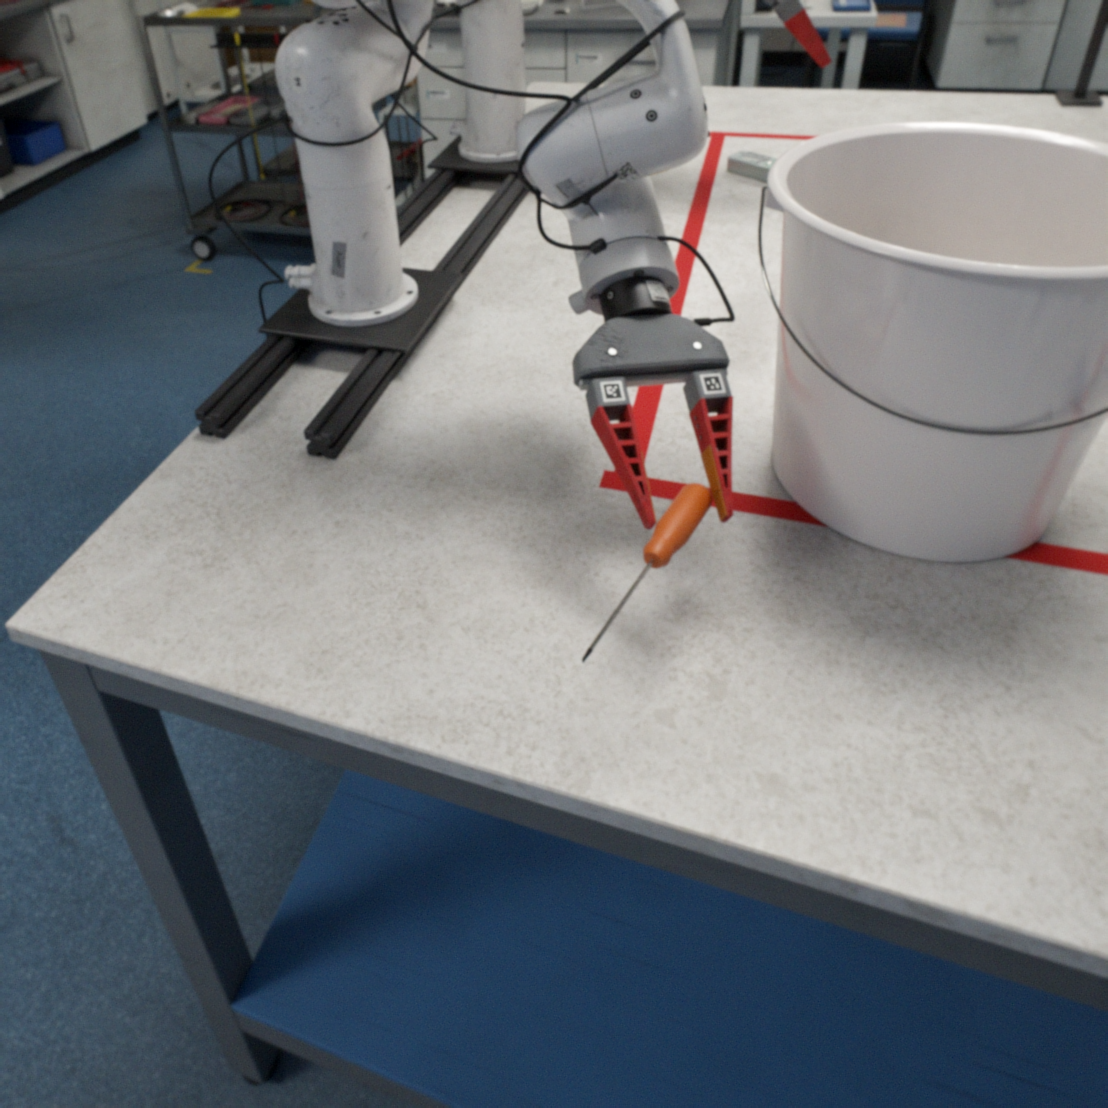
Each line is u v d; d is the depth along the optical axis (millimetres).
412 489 782
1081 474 737
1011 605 627
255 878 1334
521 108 1369
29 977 1240
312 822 1403
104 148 4388
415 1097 927
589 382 651
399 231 1209
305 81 836
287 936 1044
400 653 630
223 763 1503
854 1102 876
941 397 584
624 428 629
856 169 739
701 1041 927
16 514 2102
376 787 1196
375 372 894
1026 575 650
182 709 669
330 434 810
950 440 599
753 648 612
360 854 1120
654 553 571
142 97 4753
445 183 1354
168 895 879
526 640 632
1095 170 665
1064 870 475
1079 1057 893
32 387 2589
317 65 825
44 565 1946
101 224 3647
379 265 953
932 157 734
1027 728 547
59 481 2199
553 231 1229
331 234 929
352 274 949
